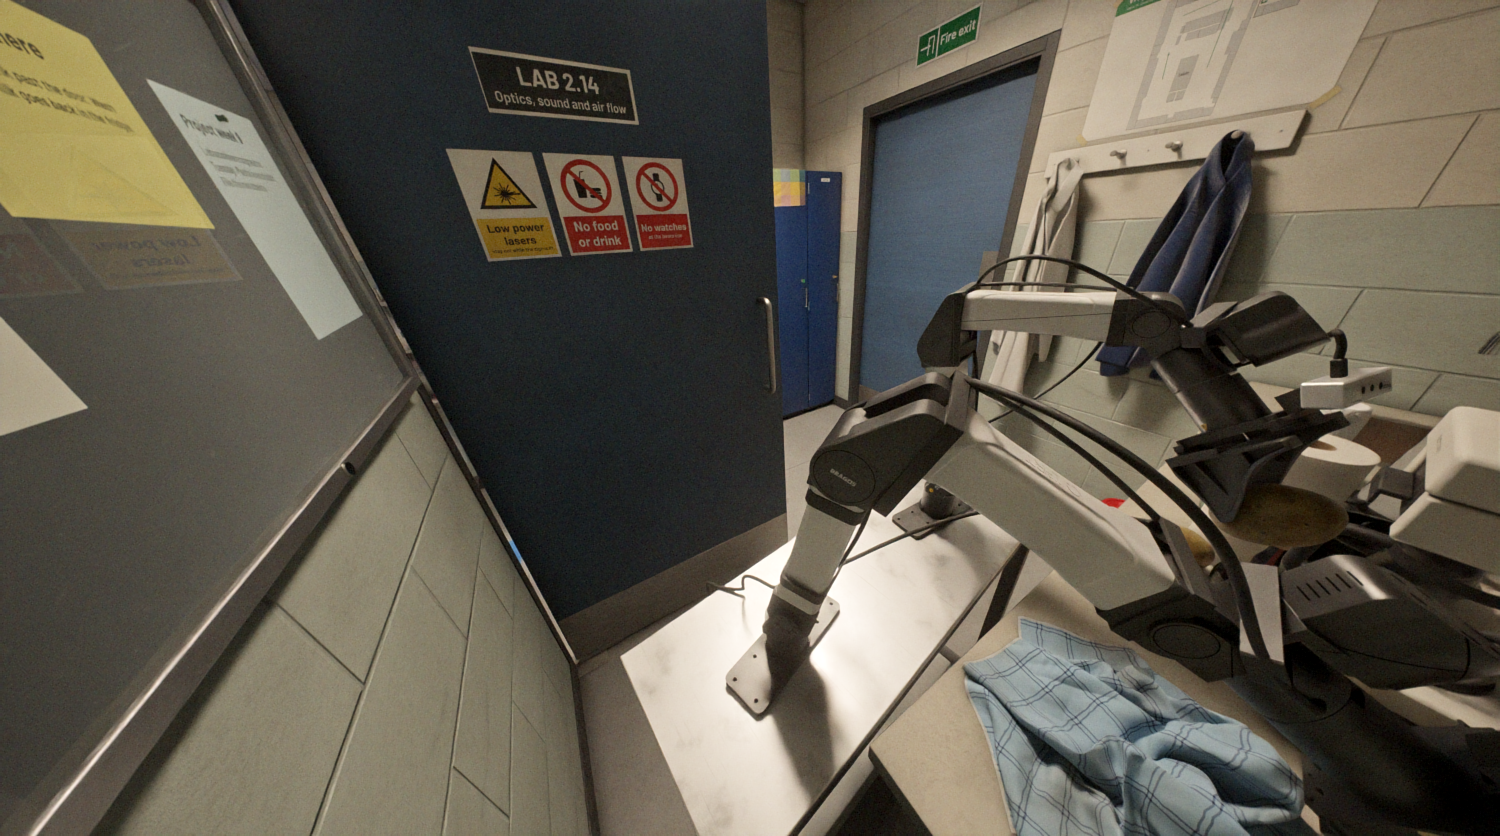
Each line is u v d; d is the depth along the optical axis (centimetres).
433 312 79.3
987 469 26.8
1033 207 163.6
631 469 119.0
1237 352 40.4
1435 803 21.0
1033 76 155.1
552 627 121.1
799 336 280.2
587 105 79.9
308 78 60.1
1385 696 41.7
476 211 76.9
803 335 281.8
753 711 46.5
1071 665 45.7
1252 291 119.8
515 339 89.1
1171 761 36.5
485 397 90.3
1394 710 41.4
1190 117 120.0
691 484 134.2
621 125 84.3
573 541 117.6
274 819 27.0
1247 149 107.6
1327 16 96.1
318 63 60.0
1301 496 37.9
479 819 50.7
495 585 85.6
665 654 54.1
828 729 45.0
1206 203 117.7
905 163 215.0
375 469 54.3
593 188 86.0
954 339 57.8
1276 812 33.1
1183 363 43.1
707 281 109.0
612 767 110.1
